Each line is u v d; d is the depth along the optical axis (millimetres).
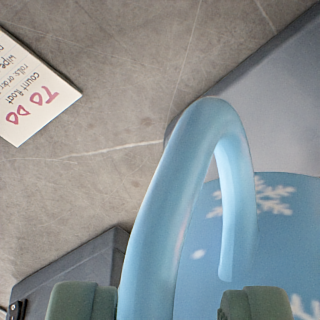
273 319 107
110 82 485
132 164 550
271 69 452
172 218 106
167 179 111
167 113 509
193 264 166
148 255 101
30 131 515
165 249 102
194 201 114
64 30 450
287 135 498
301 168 525
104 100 498
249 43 460
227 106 140
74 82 485
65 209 591
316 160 518
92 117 511
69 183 566
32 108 498
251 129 493
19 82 479
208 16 444
